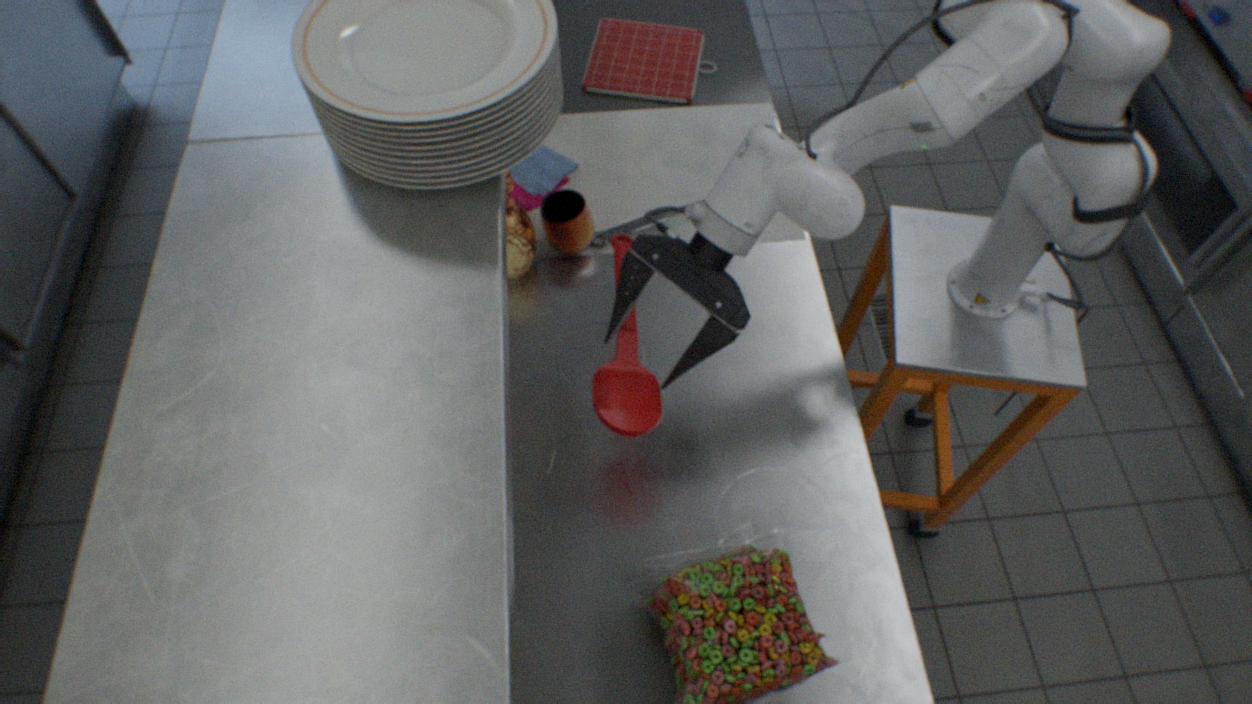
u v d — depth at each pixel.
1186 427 2.126
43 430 2.065
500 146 0.784
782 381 1.145
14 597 1.844
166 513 0.636
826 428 1.108
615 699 0.924
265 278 0.756
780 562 0.859
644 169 1.350
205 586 0.607
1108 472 2.055
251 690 0.570
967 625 1.852
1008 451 1.499
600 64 1.469
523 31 0.788
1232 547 1.956
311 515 0.638
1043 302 1.357
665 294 1.219
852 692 0.932
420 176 0.786
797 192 0.848
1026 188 1.129
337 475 0.655
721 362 1.159
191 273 0.758
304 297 0.746
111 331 2.225
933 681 1.787
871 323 2.281
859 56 2.875
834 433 1.104
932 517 1.831
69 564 1.887
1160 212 2.280
